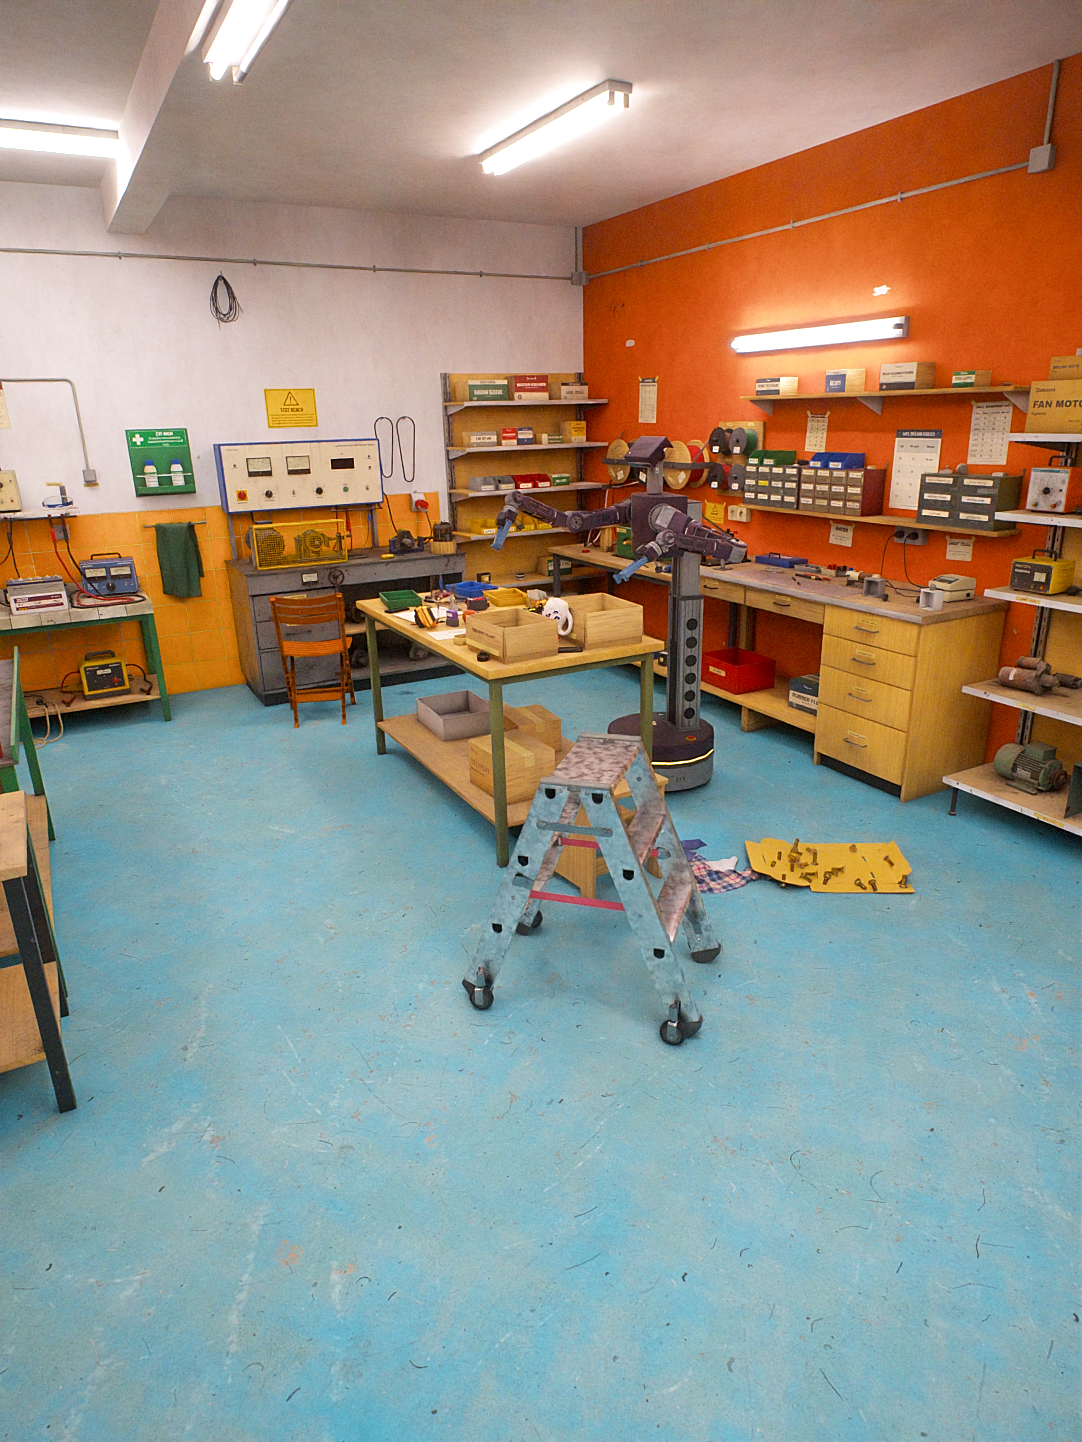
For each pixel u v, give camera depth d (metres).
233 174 4.907
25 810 2.515
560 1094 2.440
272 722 5.483
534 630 3.449
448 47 3.278
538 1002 2.823
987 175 3.859
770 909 3.313
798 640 5.378
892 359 4.458
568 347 6.775
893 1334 1.790
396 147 4.486
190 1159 2.256
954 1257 1.948
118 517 5.638
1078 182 3.562
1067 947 3.039
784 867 3.571
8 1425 1.666
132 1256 1.997
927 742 4.131
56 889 3.579
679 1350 1.770
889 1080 2.462
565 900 2.659
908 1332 1.793
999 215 3.861
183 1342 1.808
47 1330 1.839
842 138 4.484
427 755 4.358
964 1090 2.420
